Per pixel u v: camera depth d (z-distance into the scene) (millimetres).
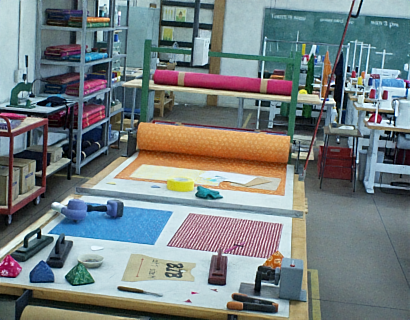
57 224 2957
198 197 3559
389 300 4831
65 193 6914
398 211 7175
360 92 11387
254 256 2745
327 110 9553
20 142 7366
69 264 2519
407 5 13428
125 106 10973
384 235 6319
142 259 2622
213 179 3948
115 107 9334
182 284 2413
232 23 13909
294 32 13766
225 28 13944
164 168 4139
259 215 3319
